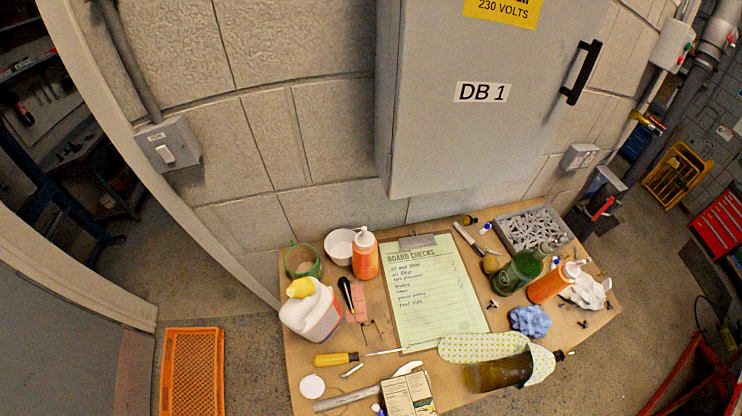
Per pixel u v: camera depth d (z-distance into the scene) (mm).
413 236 641
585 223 811
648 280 1319
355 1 239
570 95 266
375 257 496
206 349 1130
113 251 1530
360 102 363
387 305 528
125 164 1873
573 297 475
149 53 207
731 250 1036
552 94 289
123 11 151
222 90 287
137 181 1910
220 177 404
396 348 461
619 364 945
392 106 286
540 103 300
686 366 739
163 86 249
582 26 200
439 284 556
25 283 384
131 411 669
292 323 313
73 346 526
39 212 815
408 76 239
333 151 428
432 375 418
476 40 214
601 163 703
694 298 1086
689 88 347
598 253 1557
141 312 1089
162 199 390
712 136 1334
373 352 455
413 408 326
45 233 908
